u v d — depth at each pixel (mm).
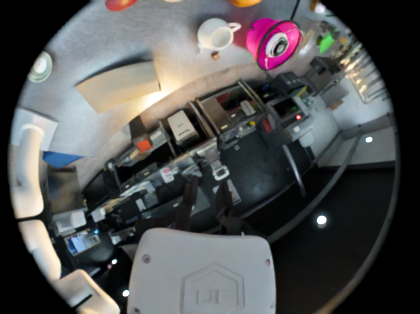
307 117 1336
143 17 90
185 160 1756
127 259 1976
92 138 369
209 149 1810
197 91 1620
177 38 206
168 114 1834
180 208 90
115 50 140
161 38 184
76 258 797
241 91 1816
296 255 764
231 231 80
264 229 1720
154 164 1714
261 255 53
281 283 536
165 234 56
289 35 173
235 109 1669
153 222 78
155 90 323
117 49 142
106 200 1779
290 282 477
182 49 258
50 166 647
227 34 220
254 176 2189
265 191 2134
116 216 2470
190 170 1847
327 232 667
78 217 946
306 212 1169
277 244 1171
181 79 404
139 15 79
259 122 2018
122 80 224
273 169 2152
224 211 102
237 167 2244
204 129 2297
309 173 2019
